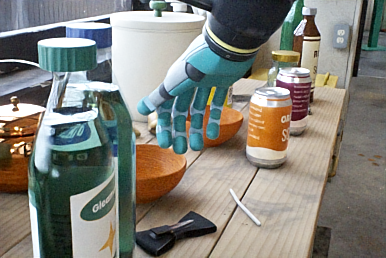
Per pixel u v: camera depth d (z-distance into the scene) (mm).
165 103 578
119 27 952
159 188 622
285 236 592
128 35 942
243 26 436
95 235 377
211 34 465
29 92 901
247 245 570
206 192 698
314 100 1198
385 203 2550
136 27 927
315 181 747
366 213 2438
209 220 604
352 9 2463
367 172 2928
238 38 448
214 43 465
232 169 779
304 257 551
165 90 532
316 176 765
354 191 2673
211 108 595
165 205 656
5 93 856
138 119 987
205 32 473
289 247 570
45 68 349
